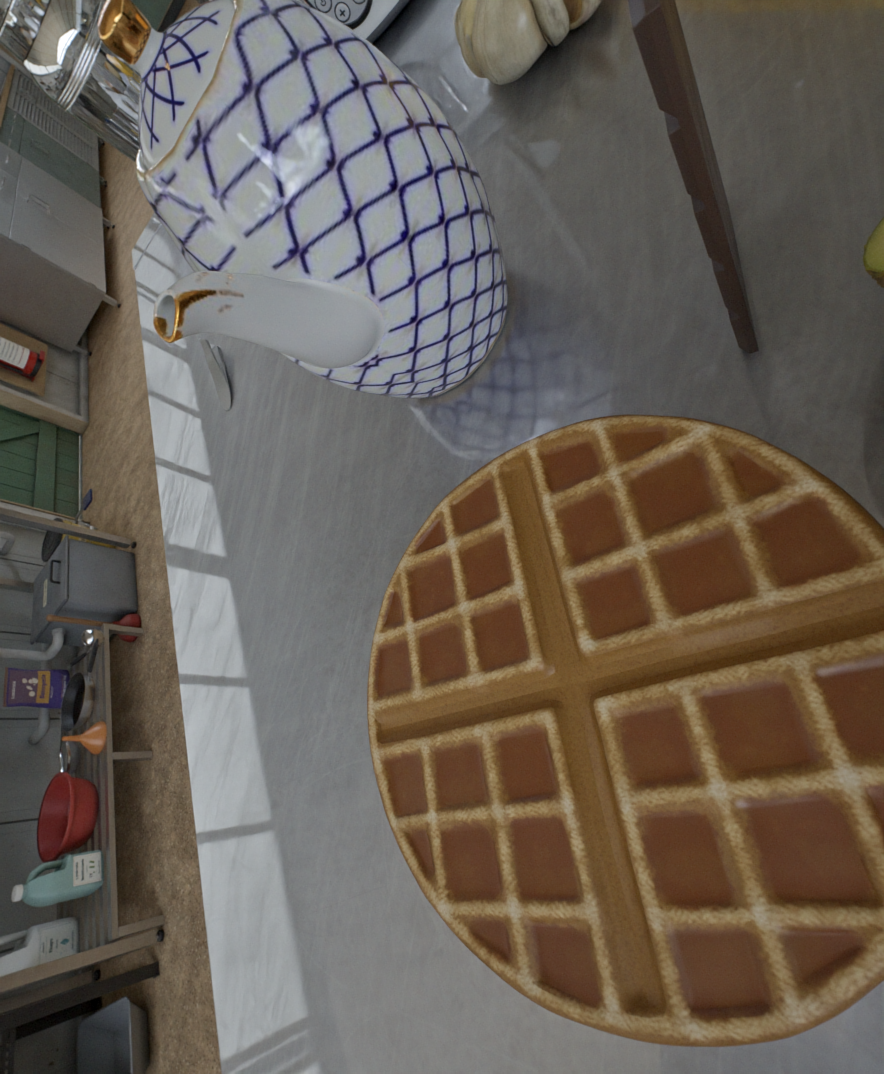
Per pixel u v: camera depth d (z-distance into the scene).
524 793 0.162
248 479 0.386
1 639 2.534
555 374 0.237
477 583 0.192
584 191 0.251
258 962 0.266
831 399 0.168
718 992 0.123
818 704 0.122
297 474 0.347
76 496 3.442
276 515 0.352
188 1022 1.617
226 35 0.157
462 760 0.179
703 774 0.133
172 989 1.702
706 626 0.141
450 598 0.198
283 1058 0.243
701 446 0.153
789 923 0.116
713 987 0.123
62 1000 1.559
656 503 0.158
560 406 0.231
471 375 0.269
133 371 3.398
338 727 0.270
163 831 1.947
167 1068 1.628
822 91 0.192
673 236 0.216
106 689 2.150
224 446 0.422
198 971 1.644
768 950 0.117
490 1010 0.190
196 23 0.162
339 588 0.295
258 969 0.265
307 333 0.186
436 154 0.189
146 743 2.176
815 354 0.174
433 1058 0.199
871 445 0.159
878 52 0.184
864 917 0.109
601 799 0.150
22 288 3.616
